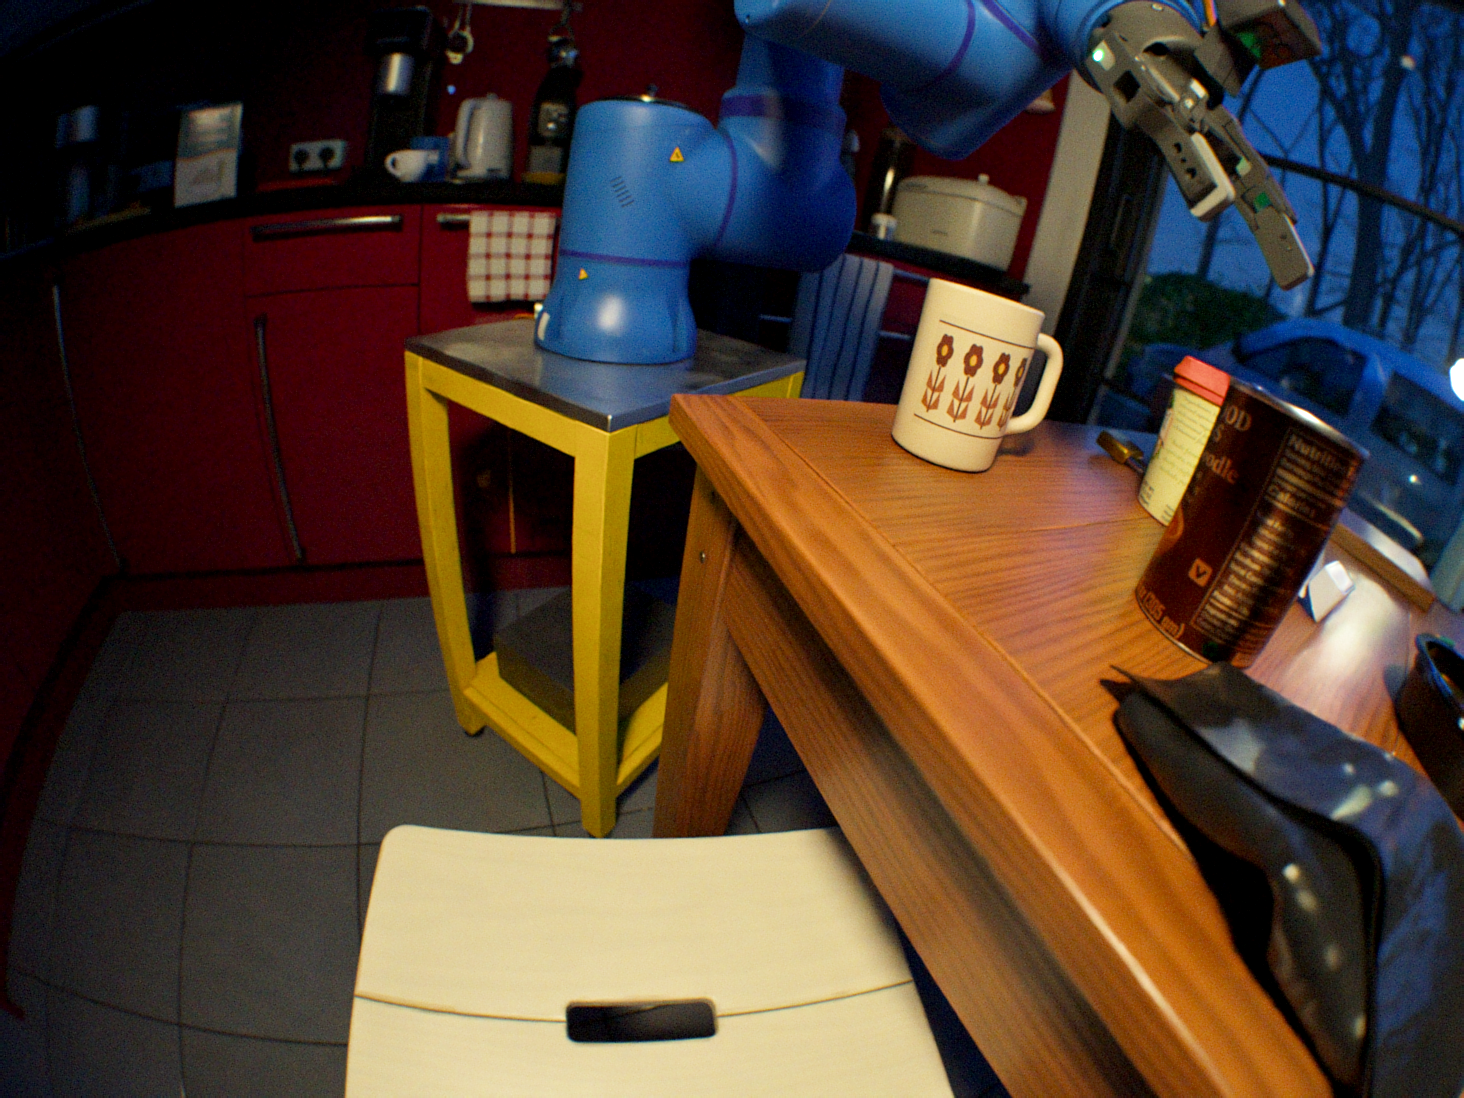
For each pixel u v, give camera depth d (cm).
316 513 93.4
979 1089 49.1
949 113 34.8
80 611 61.6
